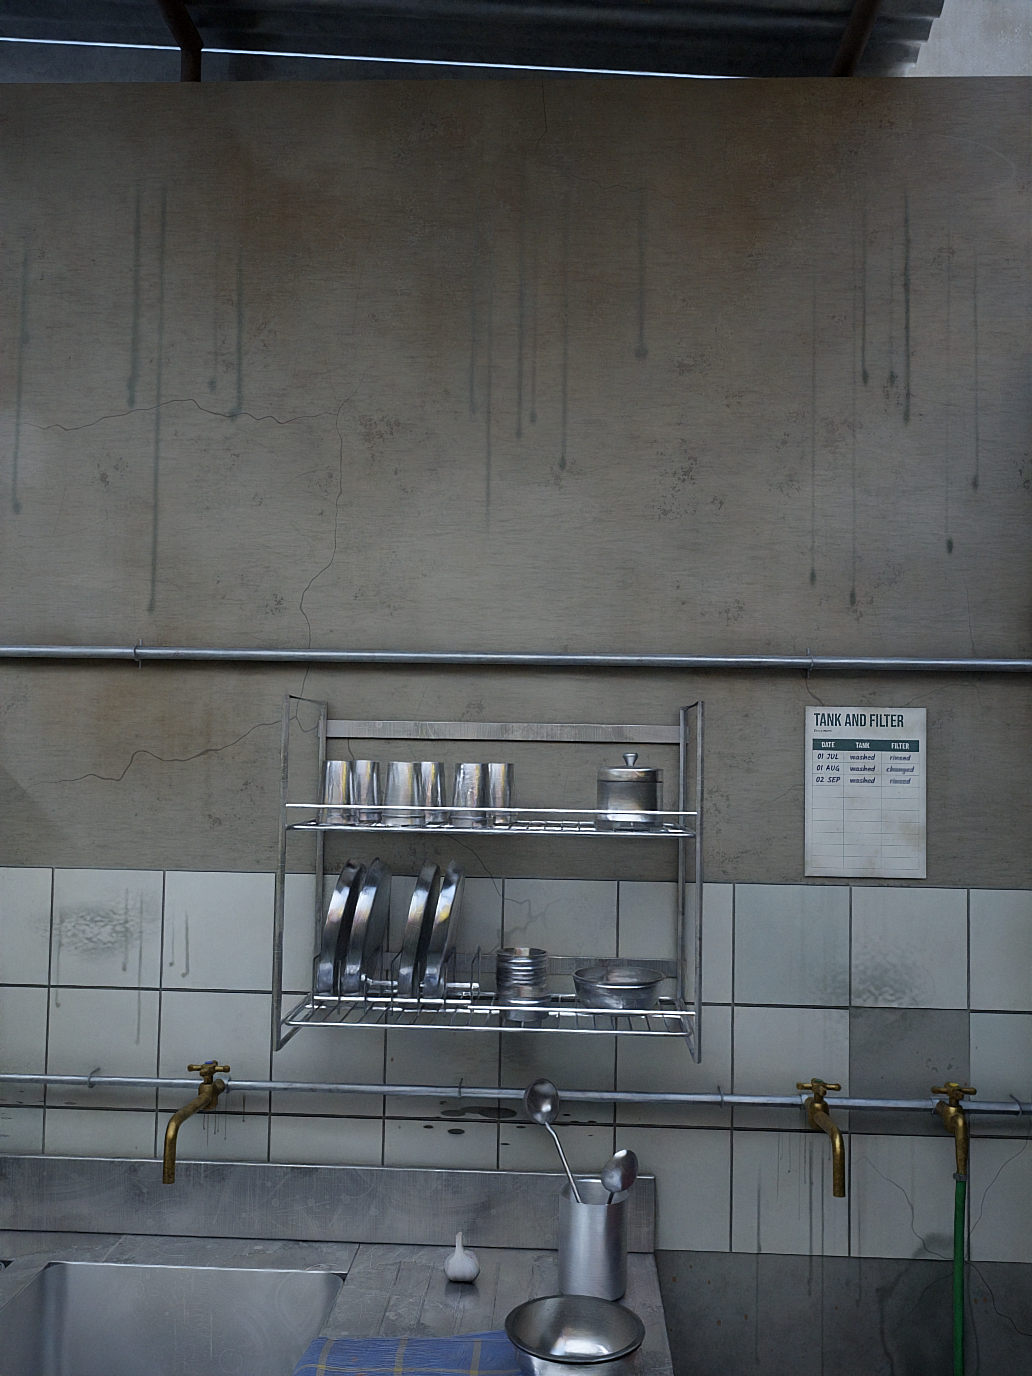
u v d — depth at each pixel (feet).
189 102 7.382
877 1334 6.841
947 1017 6.912
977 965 6.912
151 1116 7.076
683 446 7.143
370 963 6.552
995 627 7.011
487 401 7.208
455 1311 6.104
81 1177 7.024
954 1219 6.393
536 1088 6.810
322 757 7.092
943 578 7.038
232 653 7.096
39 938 7.156
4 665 7.257
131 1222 6.998
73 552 7.273
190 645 7.213
